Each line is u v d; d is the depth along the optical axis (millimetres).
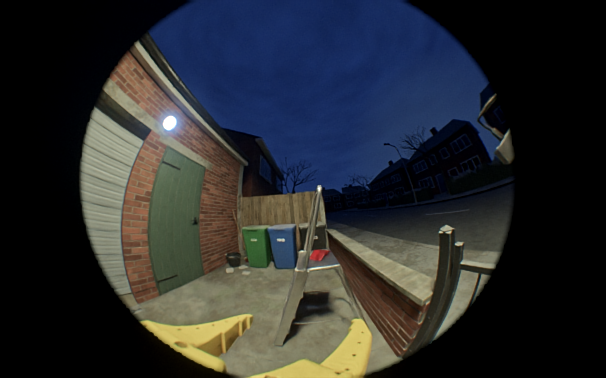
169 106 696
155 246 469
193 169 1307
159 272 358
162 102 568
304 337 254
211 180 1725
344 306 542
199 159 1440
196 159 1371
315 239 1643
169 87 529
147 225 461
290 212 2414
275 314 514
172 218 824
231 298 646
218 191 1895
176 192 961
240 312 470
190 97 881
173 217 843
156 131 612
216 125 1595
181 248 807
